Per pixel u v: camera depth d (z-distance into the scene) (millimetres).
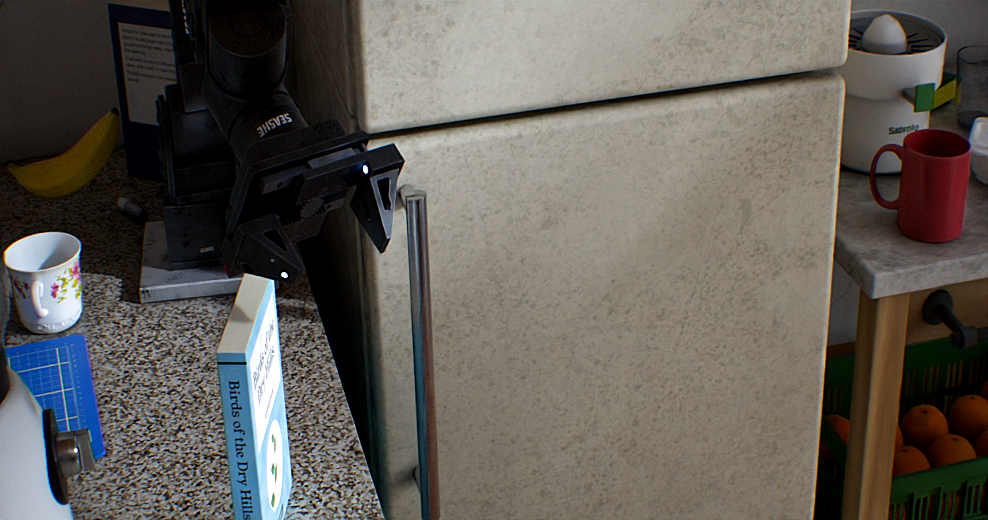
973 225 1892
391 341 1667
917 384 2448
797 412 1854
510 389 1731
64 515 1279
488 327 1692
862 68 1951
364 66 1539
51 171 1744
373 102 1555
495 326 1694
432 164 1599
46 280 1593
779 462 1877
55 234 1654
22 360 1579
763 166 1708
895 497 2145
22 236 1819
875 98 1959
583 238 1681
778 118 1689
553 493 1803
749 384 1818
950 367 2455
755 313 1781
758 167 1707
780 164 1713
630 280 1718
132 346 1602
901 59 1932
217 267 1704
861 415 1916
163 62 1856
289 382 1537
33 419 1245
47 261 1662
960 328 1813
